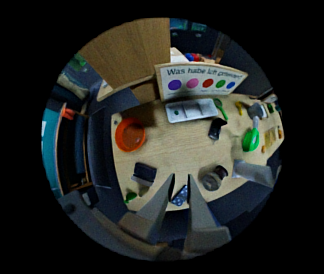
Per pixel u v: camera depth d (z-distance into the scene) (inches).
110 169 45.02
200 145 13.96
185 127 14.76
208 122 14.38
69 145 37.29
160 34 3.64
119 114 16.94
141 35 3.43
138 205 13.37
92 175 46.26
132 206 13.43
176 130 14.87
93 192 40.67
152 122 15.62
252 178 6.61
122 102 51.43
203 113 14.63
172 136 14.79
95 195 41.17
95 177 45.45
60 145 23.02
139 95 17.03
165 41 4.69
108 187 43.04
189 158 13.87
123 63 6.77
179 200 12.26
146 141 15.20
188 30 23.74
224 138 13.50
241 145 12.62
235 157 12.52
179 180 13.47
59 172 17.97
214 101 14.85
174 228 33.53
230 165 12.47
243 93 14.71
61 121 24.14
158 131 15.22
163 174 13.96
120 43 3.68
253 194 27.51
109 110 52.12
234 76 7.50
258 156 11.11
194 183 2.34
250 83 9.25
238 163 11.71
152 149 14.85
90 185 45.13
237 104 13.12
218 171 10.69
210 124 14.27
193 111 14.92
